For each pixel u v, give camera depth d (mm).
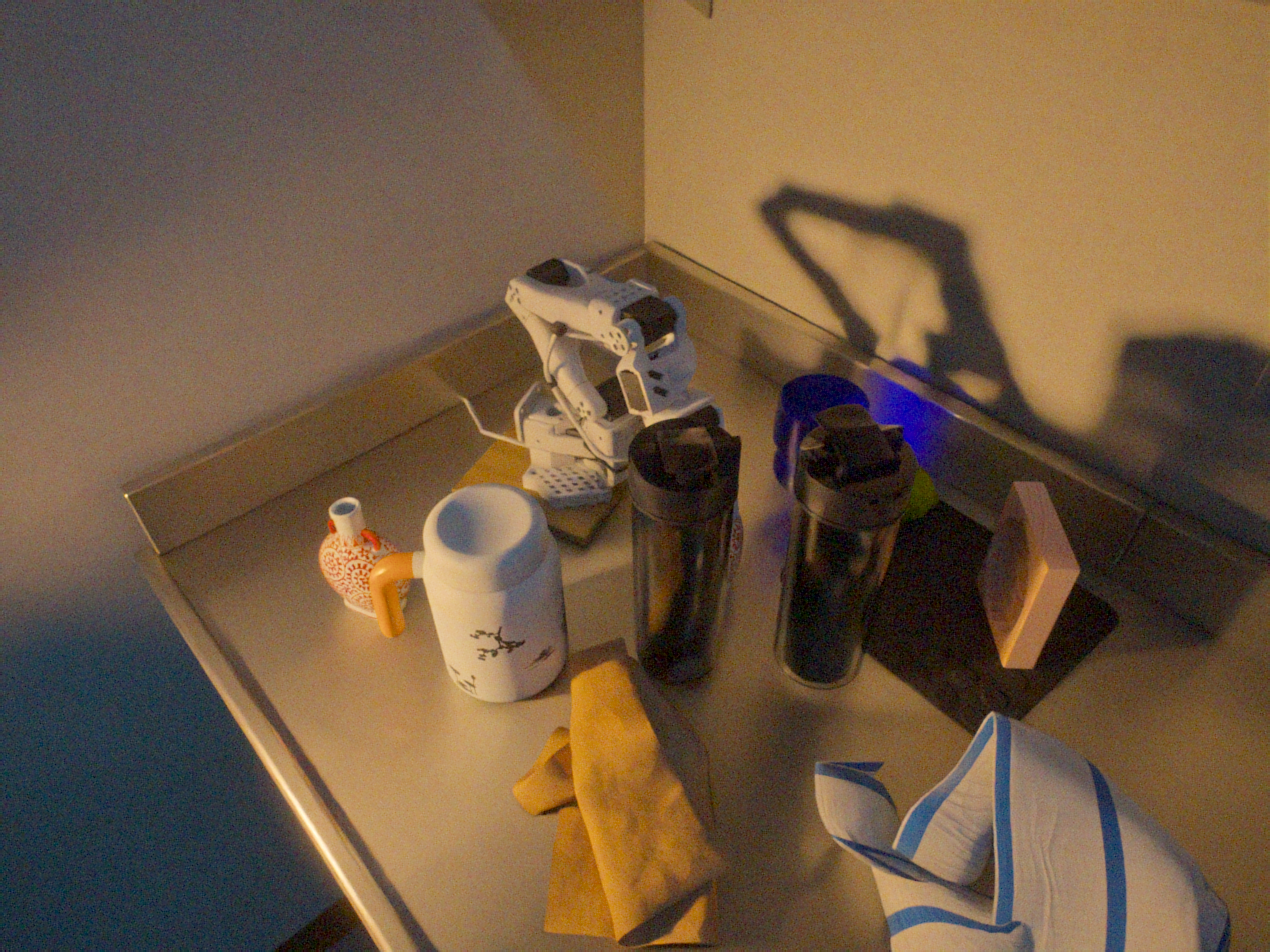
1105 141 655
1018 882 534
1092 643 740
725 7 855
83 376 748
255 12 696
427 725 704
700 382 1015
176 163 712
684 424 617
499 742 691
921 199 789
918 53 730
